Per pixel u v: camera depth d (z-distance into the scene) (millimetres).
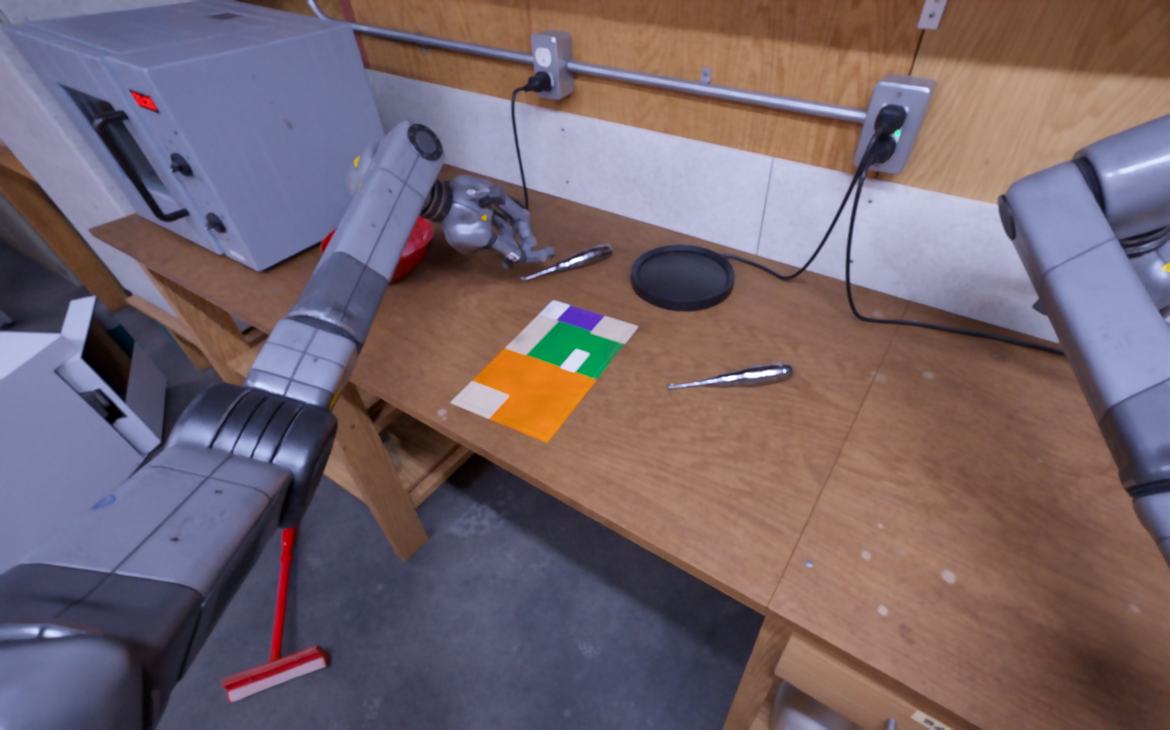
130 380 1844
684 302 919
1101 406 466
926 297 931
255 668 1328
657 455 716
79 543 291
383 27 1252
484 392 803
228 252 1039
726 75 906
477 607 1495
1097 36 661
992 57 718
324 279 558
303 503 469
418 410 780
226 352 1427
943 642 545
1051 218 520
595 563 1582
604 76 1003
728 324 907
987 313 893
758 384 794
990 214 809
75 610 254
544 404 784
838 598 577
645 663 1386
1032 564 602
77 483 1657
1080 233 504
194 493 353
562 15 1000
